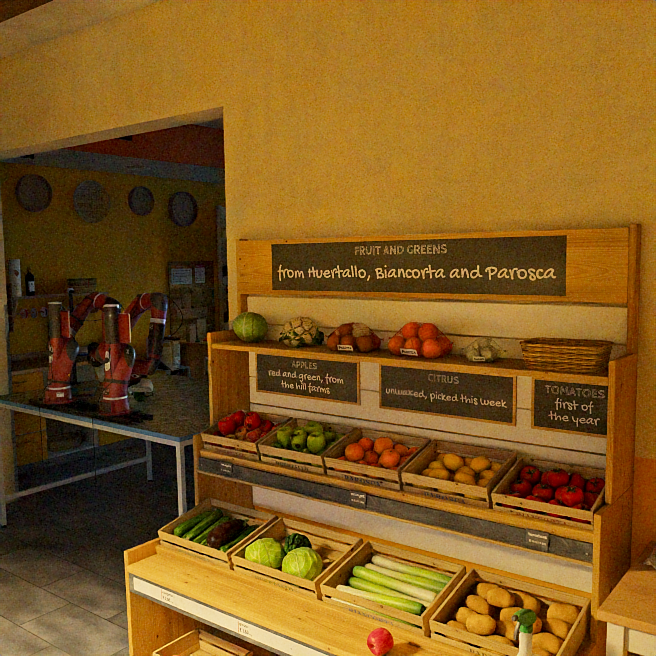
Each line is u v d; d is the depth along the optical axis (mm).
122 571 4145
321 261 2990
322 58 2976
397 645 2233
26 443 6034
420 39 2697
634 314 2262
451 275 2634
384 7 2777
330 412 3092
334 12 2920
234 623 2508
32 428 6072
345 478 2686
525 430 2563
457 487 2386
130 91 3731
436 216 2724
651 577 2069
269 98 3168
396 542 2944
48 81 4168
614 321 2342
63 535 4703
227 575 2713
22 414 5993
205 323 8014
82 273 7076
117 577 4066
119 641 3372
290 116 3105
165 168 7042
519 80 2482
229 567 2727
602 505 2195
